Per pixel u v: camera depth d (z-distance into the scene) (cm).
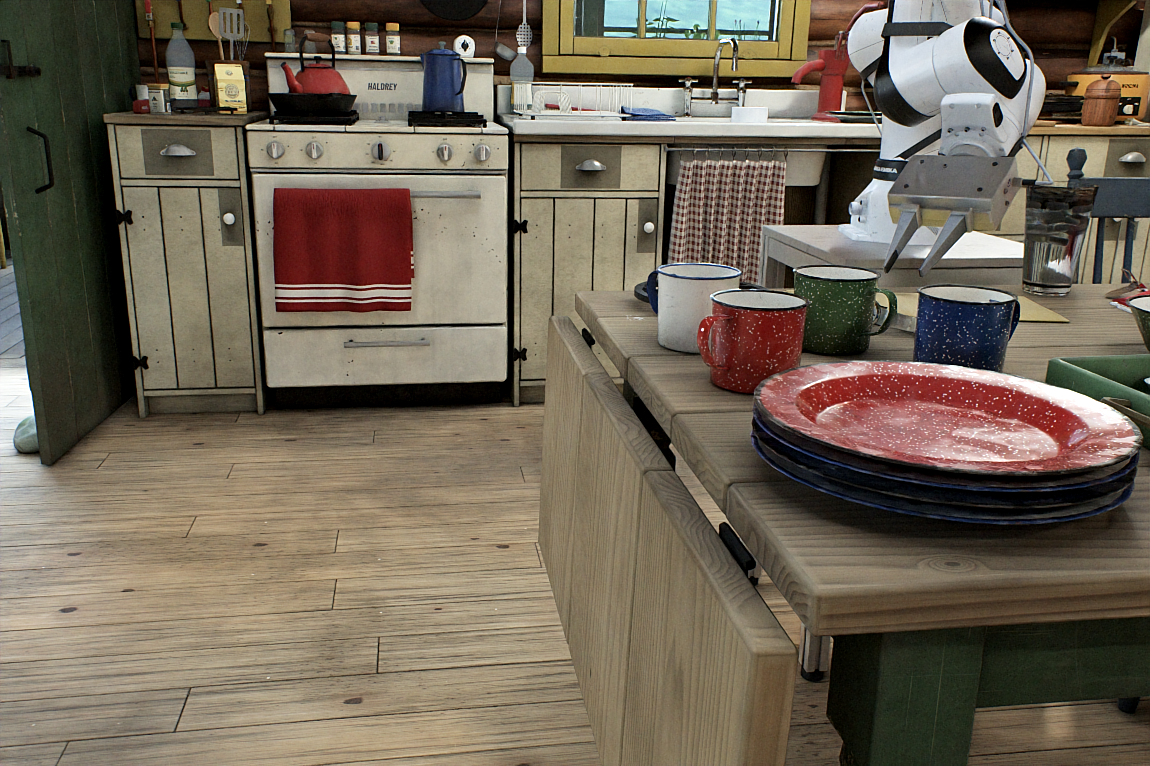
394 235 298.8
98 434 298.9
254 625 196.1
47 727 164.9
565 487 121.9
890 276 161.2
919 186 126.9
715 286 103.3
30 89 261.7
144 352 308.1
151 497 254.9
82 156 293.2
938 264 161.7
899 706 63.9
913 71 133.6
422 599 206.9
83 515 243.9
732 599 62.0
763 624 59.2
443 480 268.9
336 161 297.7
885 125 174.4
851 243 175.2
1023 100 131.2
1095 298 138.2
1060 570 59.2
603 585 98.4
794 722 169.2
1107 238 347.1
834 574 58.0
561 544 124.7
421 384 329.1
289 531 237.0
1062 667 68.0
